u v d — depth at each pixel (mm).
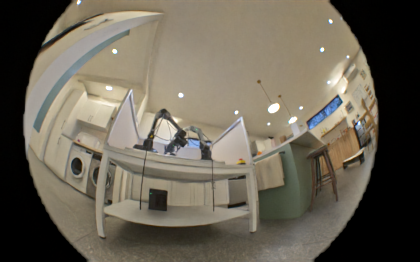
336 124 1623
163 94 2622
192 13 1139
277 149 1097
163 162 713
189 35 1484
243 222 954
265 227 626
